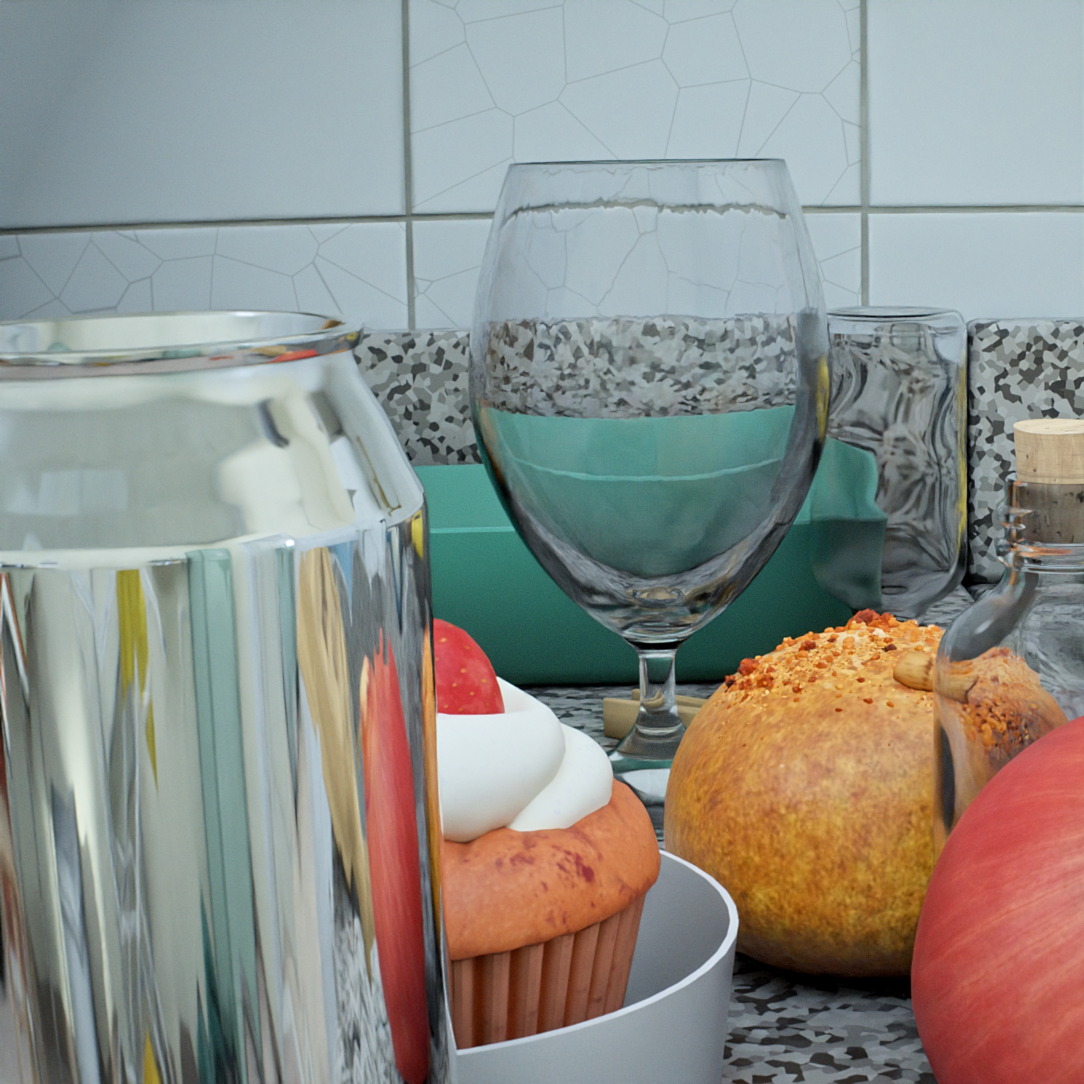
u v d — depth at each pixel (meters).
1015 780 0.300
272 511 0.225
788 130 0.776
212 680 0.222
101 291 0.761
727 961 0.341
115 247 0.759
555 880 0.314
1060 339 0.765
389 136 0.763
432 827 0.251
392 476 0.242
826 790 0.392
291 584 0.226
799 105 0.775
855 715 0.400
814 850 0.391
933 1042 0.300
